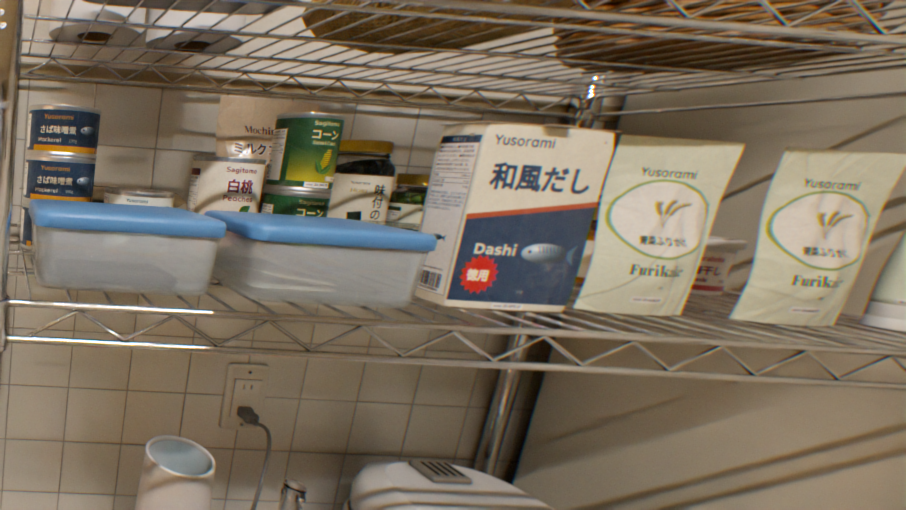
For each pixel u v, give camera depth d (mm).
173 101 701
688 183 392
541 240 379
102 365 779
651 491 628
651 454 631
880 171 389
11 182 311
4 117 297
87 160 483
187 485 561
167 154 716
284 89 699
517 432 822
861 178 392
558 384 739
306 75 676
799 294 397
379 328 778
